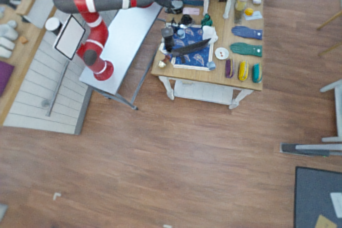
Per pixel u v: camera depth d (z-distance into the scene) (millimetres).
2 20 1246
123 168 1773
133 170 1762
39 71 1255
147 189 1703
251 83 1110
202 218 1595
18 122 1153
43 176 1800
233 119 1832
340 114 1549
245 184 1652
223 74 1139
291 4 2190
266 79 1924
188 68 1166
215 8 1292
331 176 1599
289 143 1722
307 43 2015
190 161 1751
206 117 1858
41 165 1835
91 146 1857
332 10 2121
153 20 1510
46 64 1307
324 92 1836
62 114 1585
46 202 1722
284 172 1651
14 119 1123
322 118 1762
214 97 1713
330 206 1532
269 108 1835
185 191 1676
